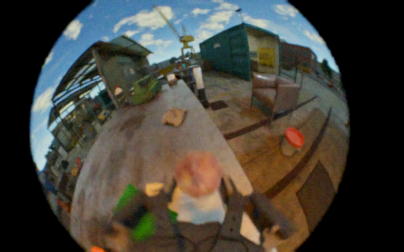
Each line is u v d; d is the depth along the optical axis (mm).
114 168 263
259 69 4165
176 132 337
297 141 665
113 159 299
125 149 330
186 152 262
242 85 2805
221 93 2550
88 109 4755
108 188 200
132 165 262
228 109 1873
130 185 205
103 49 1240
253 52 3811
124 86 1933
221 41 3410
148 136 358
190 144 281
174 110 407
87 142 2596
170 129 358
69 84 1574
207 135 293
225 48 3475
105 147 379
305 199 289
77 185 195
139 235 98
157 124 407
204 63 5675
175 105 511
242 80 3248
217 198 154
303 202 285
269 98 1113
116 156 309
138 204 56
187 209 149
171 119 372
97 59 1194
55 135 1733
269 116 1426
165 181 100
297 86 742
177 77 4949
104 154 336
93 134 2644
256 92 1405
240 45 2410
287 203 420
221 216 124
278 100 942
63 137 2174
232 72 3965
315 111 1012
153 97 713
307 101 1380
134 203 55
